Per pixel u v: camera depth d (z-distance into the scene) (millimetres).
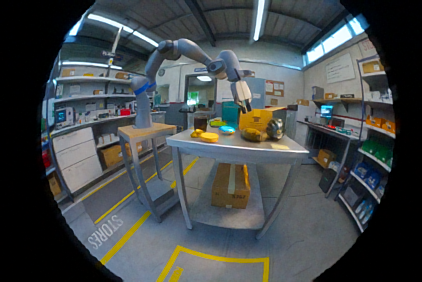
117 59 1340
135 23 1295
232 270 295
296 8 770
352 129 758
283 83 2668
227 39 2737
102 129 1312
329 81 1337
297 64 2420
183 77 3252
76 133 508
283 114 2865
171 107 3545
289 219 715
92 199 489
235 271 282
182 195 575
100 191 692
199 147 462
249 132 505
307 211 729
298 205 869
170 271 220
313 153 1743
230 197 746
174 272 221
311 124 1511
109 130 1491
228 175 900
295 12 909
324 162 1292
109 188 833
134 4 577
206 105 7706
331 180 828
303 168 1687
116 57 1246
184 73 3218
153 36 2253
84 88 759
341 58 742
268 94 2840
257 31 1764
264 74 2752
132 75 1715
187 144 471
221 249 507
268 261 321
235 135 610
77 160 487
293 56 2386
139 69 3546
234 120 1184
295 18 1077
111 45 1506
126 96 1724
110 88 1391
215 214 706
